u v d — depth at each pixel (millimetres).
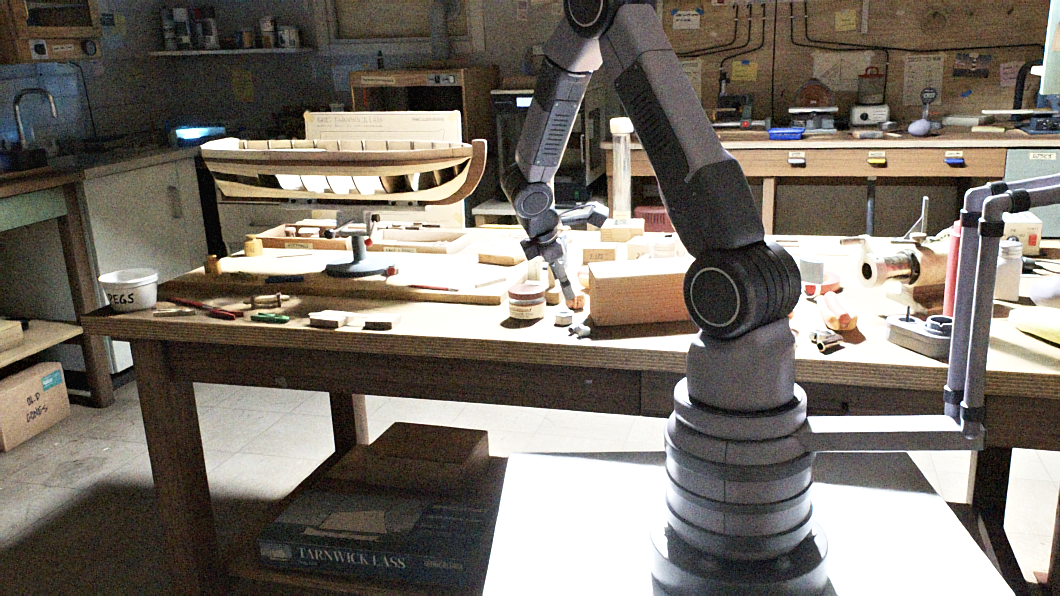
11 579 2216
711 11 3581
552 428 2922
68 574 2225
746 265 891
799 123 3253
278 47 4054
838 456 1288
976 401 904
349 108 4050
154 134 3830
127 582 2181
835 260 1802
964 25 3357
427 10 3968
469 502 2052
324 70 4132
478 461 2159
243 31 3992
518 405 1483
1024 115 3386
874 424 946
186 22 4101
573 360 1380
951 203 3566
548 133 1098
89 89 3820
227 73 4270
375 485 2148
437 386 1515
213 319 1566
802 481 945
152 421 1686
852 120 3347
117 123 3983
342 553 1772
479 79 3647
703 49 3622
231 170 1748
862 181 3598
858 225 3684
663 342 1365
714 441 928
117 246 3290
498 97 3437
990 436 1289
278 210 3693
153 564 2252
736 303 893
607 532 1113
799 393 965
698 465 932
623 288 1428
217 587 1825
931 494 1177
